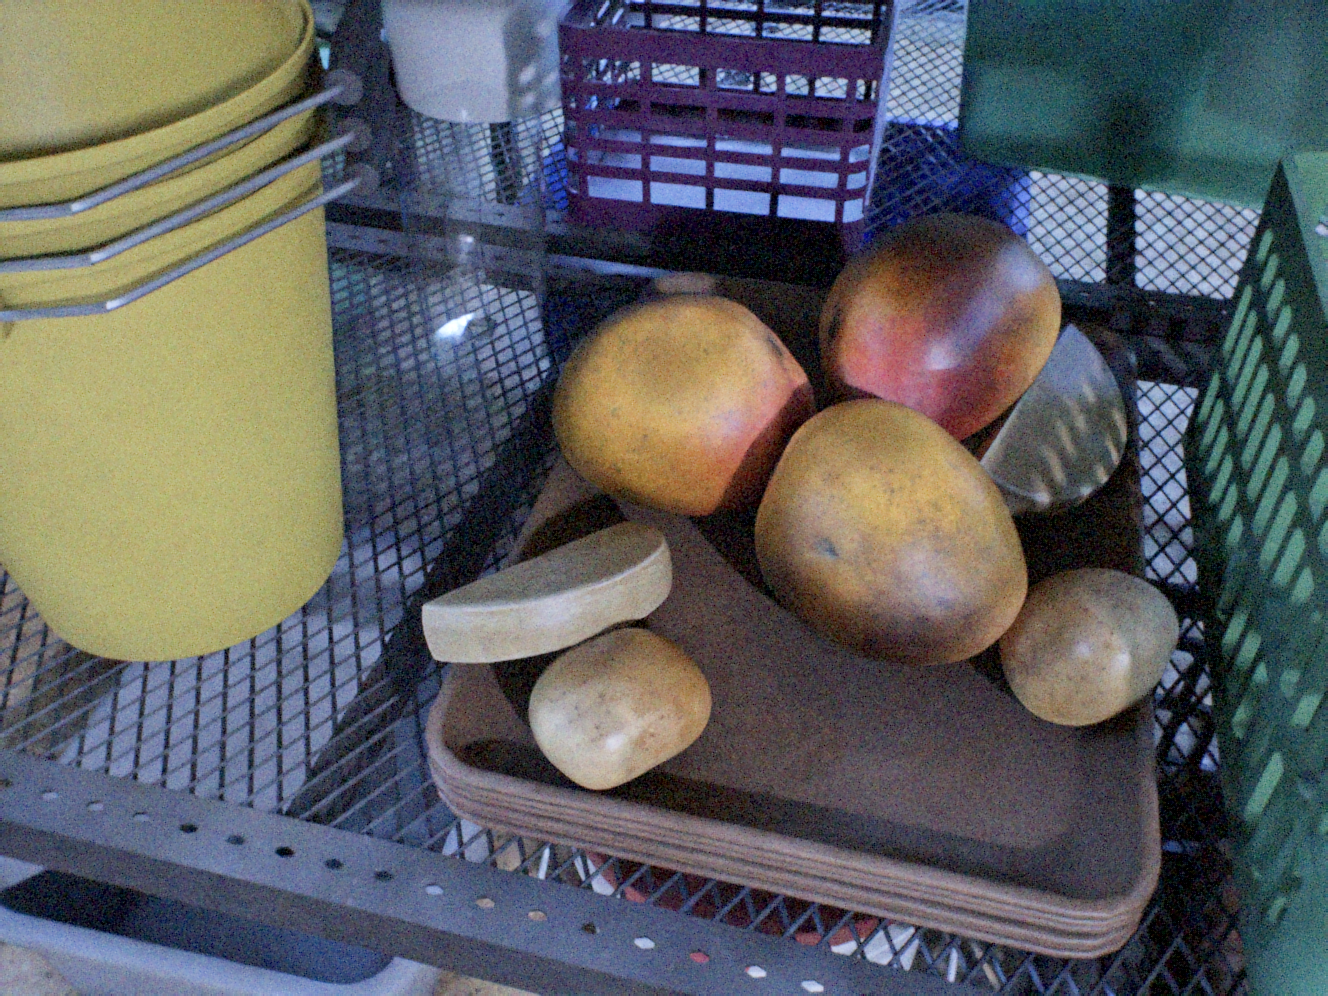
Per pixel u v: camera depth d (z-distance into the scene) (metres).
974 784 0.581
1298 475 0.579
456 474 0.805
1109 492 0.720
